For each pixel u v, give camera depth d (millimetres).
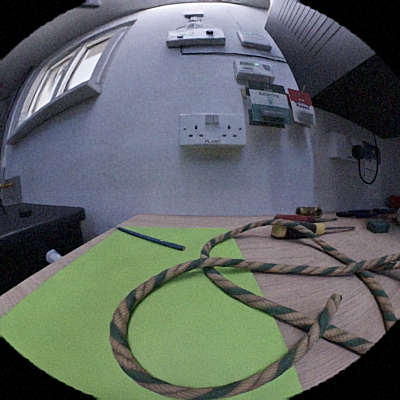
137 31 235
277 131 300
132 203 372
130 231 221
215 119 272
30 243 158
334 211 316
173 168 344
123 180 363
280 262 134
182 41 233
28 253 147
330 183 304
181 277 120
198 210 357
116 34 254
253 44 216
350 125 251
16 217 184
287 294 83
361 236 140
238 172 331
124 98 318
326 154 291
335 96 170
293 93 223
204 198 350
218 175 337
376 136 225
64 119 346
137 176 357
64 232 260
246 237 214
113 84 310
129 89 311
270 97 234
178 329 60
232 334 54
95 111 332
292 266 109
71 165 373
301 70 199
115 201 377
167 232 238
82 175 374
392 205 211
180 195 355
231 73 276
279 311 60
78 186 383
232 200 344
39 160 389
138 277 116
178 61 279
